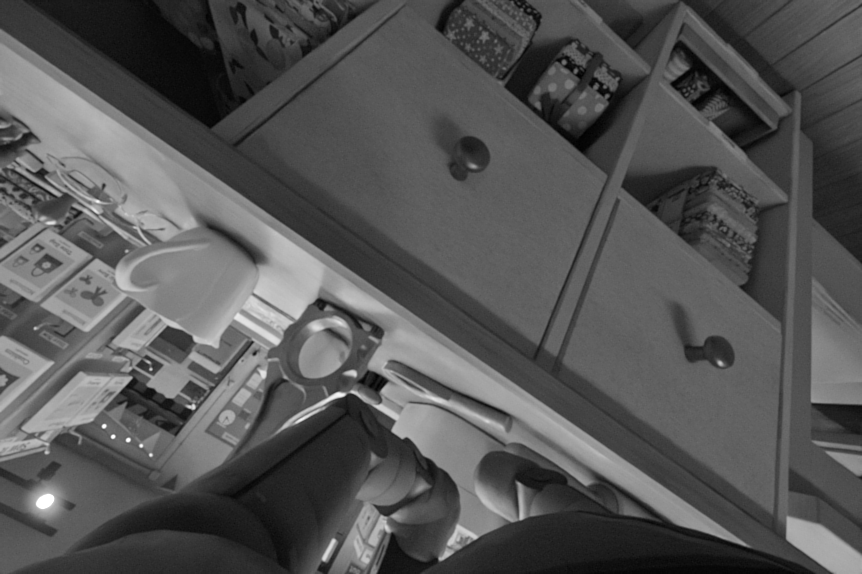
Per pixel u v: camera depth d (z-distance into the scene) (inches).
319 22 13.01
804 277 21.23
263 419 9.51
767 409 14.32
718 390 13.56
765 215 21.25
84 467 115.88
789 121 24.31
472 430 16.58
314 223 8.28
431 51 12.98
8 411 31.69
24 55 7.17
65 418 35.85
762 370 14.92
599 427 9.63
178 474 130.72
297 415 9.25
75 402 35.65
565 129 19.54
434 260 10.55
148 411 137.83
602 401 11.38
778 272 18.37
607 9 24.53
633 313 13.03
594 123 22.33
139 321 37.43
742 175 20.47
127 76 7.66
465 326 8.98
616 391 11.70
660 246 14.73
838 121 26.04
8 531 76.86
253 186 7.99
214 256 10.00
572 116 18.74
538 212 12.69
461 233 11.19
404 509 3.91
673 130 20.37
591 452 10.01
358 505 149.27
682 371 13.12
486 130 12.88
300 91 10.69
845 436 42.47
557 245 12.58
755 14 23.81
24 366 31.36
